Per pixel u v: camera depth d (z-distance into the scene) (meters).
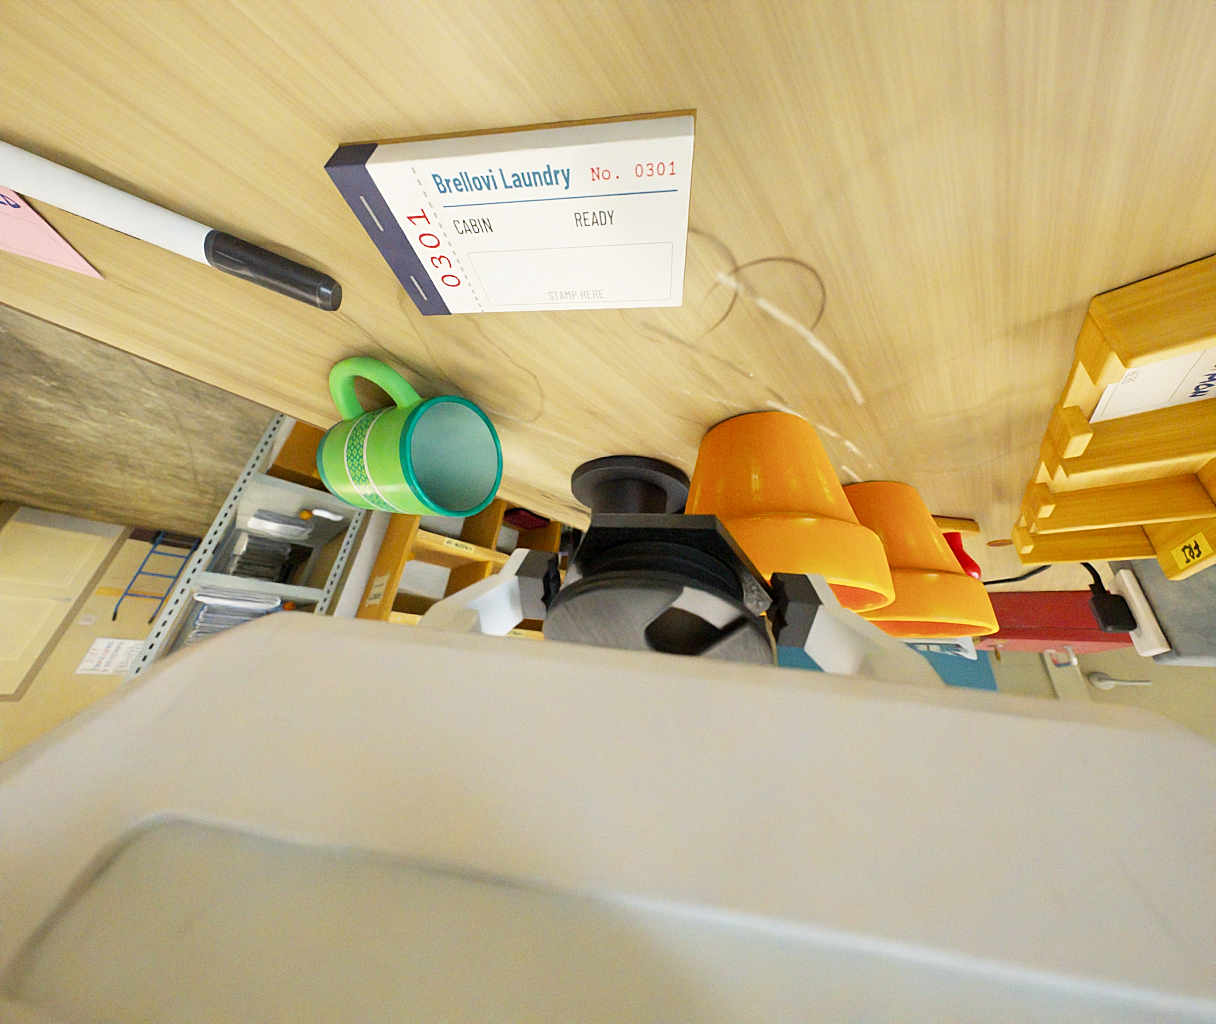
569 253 0.155
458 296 0.179
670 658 0.075
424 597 1.760
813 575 0.115
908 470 0.318
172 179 0.157
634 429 0.297
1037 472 0.296
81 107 0.137
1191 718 1.364
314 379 0.273
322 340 0.236
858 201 0.143
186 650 0.073
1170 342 0.147
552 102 0.125
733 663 0.075
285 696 0.066
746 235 0.158
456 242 0.155
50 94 0.134
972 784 0.055
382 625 0.082
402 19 0.111
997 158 0.128
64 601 4.389
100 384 1.888
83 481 3.333
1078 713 0.066
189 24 0.116
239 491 1.486
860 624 0.095
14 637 4.119
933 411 0.248
